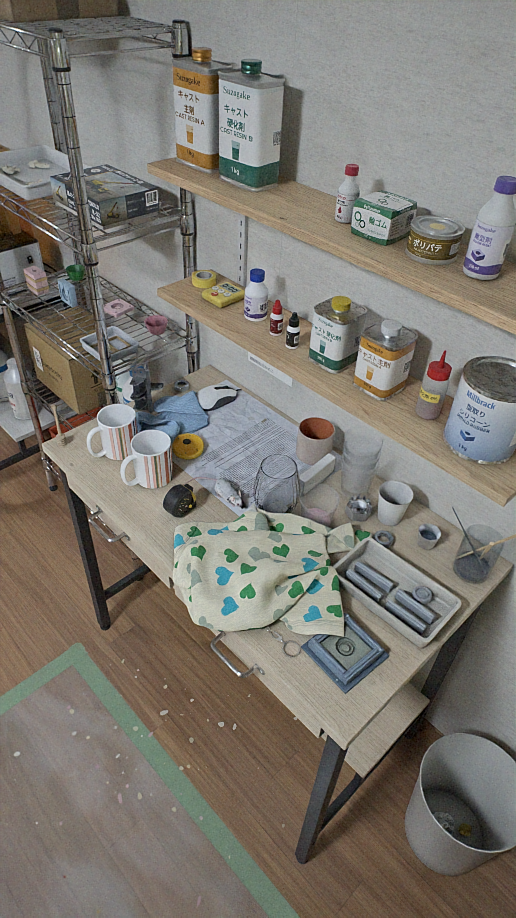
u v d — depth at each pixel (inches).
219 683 68.47
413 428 39.41
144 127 54.34
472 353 39.98
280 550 44.06
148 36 48.03
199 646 71.80
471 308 31.10
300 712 39.48
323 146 41.27
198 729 64.53
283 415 57.70
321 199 41.21
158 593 77.11
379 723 56.26
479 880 55.35
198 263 57.52
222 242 53.56
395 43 34.56
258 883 54.48
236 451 53.55
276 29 39.86
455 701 58.78
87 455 52.43
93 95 57.78
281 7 38.86
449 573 44.50
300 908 53.25
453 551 46.07
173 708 66.12
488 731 57.07
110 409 51.95
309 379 43.08
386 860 56.24
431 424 39.80
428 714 63.31
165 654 70.86
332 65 38.06
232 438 54.84
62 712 65.30
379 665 38.80
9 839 56.27
